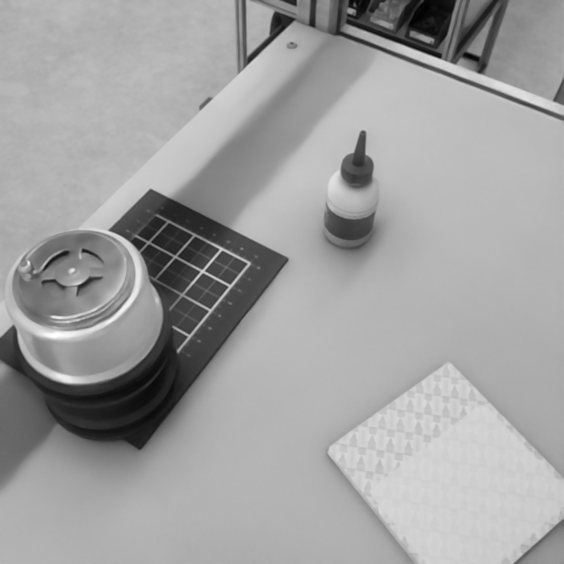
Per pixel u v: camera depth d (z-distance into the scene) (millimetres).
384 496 407
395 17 2048
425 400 444
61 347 344
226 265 508
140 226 529
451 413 439
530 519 400
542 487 412
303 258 517
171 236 523
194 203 547
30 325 343
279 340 475
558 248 527
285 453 428
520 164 579
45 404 444
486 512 402
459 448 425
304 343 474
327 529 401
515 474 416
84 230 375
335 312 489
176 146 585
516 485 412
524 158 584
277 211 544
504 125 607
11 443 428
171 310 484
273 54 660
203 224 531
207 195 553
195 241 521
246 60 2432
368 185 481
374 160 579
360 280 506
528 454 424
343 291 500
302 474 420
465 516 401
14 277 356
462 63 2511
